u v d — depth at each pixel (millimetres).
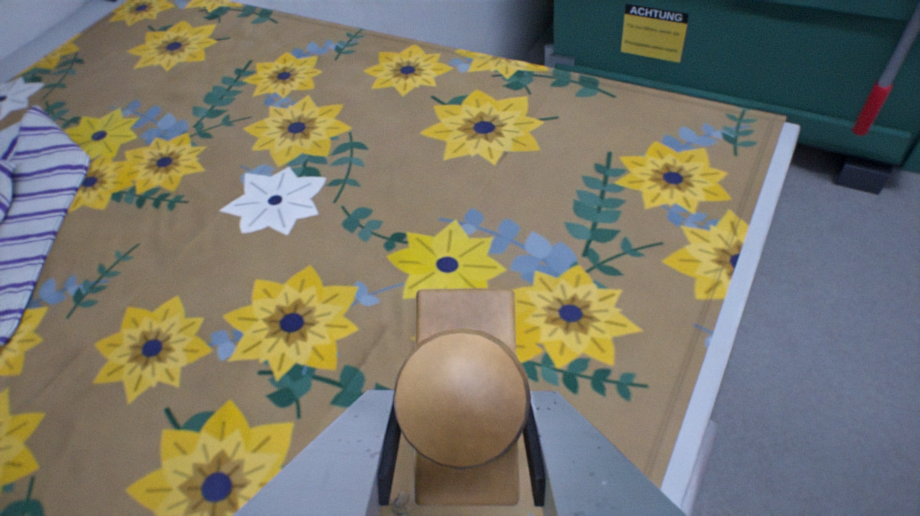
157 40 653
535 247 413
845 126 1368
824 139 1416
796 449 1132
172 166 515
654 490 109
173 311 416
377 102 537
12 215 496
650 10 1413
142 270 444
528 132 487
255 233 453
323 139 513
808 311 1307
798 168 1565
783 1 1237
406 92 541
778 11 1277
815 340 1263
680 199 424
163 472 344
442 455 115
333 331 390
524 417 119
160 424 363
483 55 562
